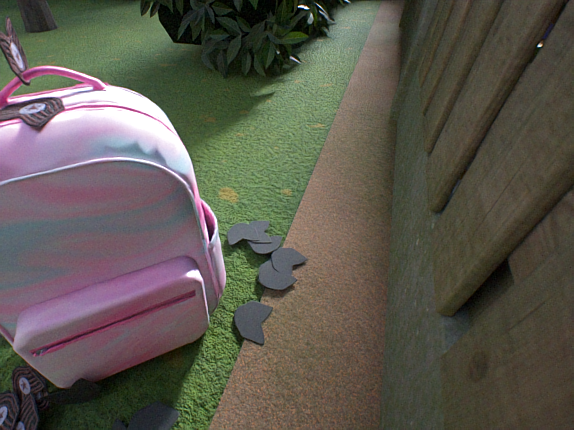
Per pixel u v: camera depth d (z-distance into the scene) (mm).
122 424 448
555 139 214
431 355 332
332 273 644
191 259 440
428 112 639
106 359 438
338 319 565
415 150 696
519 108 274
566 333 163
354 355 515
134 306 394
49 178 290
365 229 737
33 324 360
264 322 567
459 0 632
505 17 363
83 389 450
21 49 355
